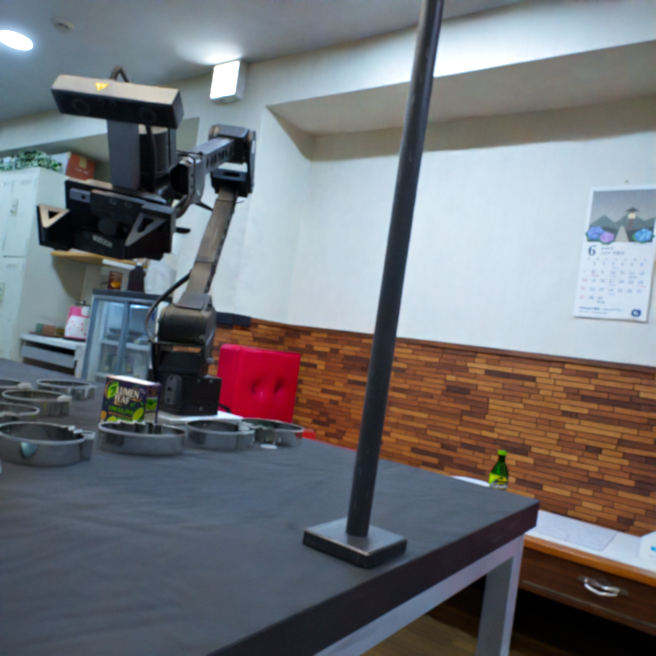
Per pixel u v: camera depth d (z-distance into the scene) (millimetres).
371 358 446
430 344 2551
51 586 317
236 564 383
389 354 442
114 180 613
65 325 3854
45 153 4123
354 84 2445
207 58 2822
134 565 359
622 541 1903
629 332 2120
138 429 725
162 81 3162
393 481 708
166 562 371
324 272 2937
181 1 2360
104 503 471
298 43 2561
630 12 1848
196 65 2913
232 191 1137
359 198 2858
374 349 444
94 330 3297
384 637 439
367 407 443
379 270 2753
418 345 2591
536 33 2017
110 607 303
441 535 513
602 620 2071
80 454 587
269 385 2722
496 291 2419
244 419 898
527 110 2403
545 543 1766
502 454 1974
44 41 2885
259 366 2653
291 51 2640
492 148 2488
